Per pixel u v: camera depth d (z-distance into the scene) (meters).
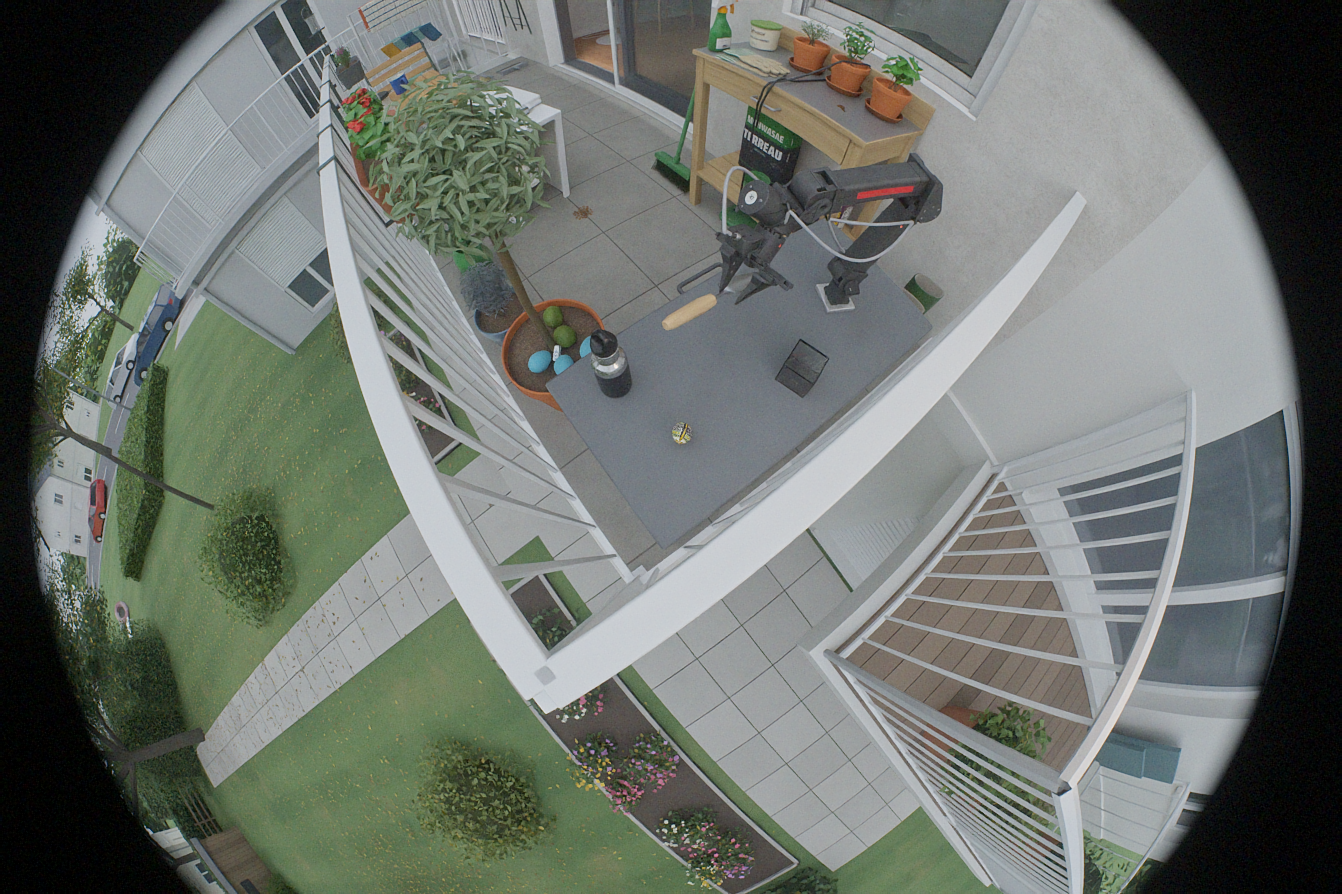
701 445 0.830
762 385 0.858
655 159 1.701
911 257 1.214
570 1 1.776
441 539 0.298
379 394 0.327
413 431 0.319
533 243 1.580
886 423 0.318
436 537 0.299
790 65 0.825
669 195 1.635
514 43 2.033
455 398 0.607
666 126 1.777
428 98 0.355
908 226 0.566
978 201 0.802
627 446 0.831
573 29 2.108
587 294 1.513
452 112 0.339
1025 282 0.362
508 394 1.313
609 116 1.813
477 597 0.289
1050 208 0.584
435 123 0.341
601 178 1.670
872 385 1.429
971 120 0.608
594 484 1.355
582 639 0.283
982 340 0.338
